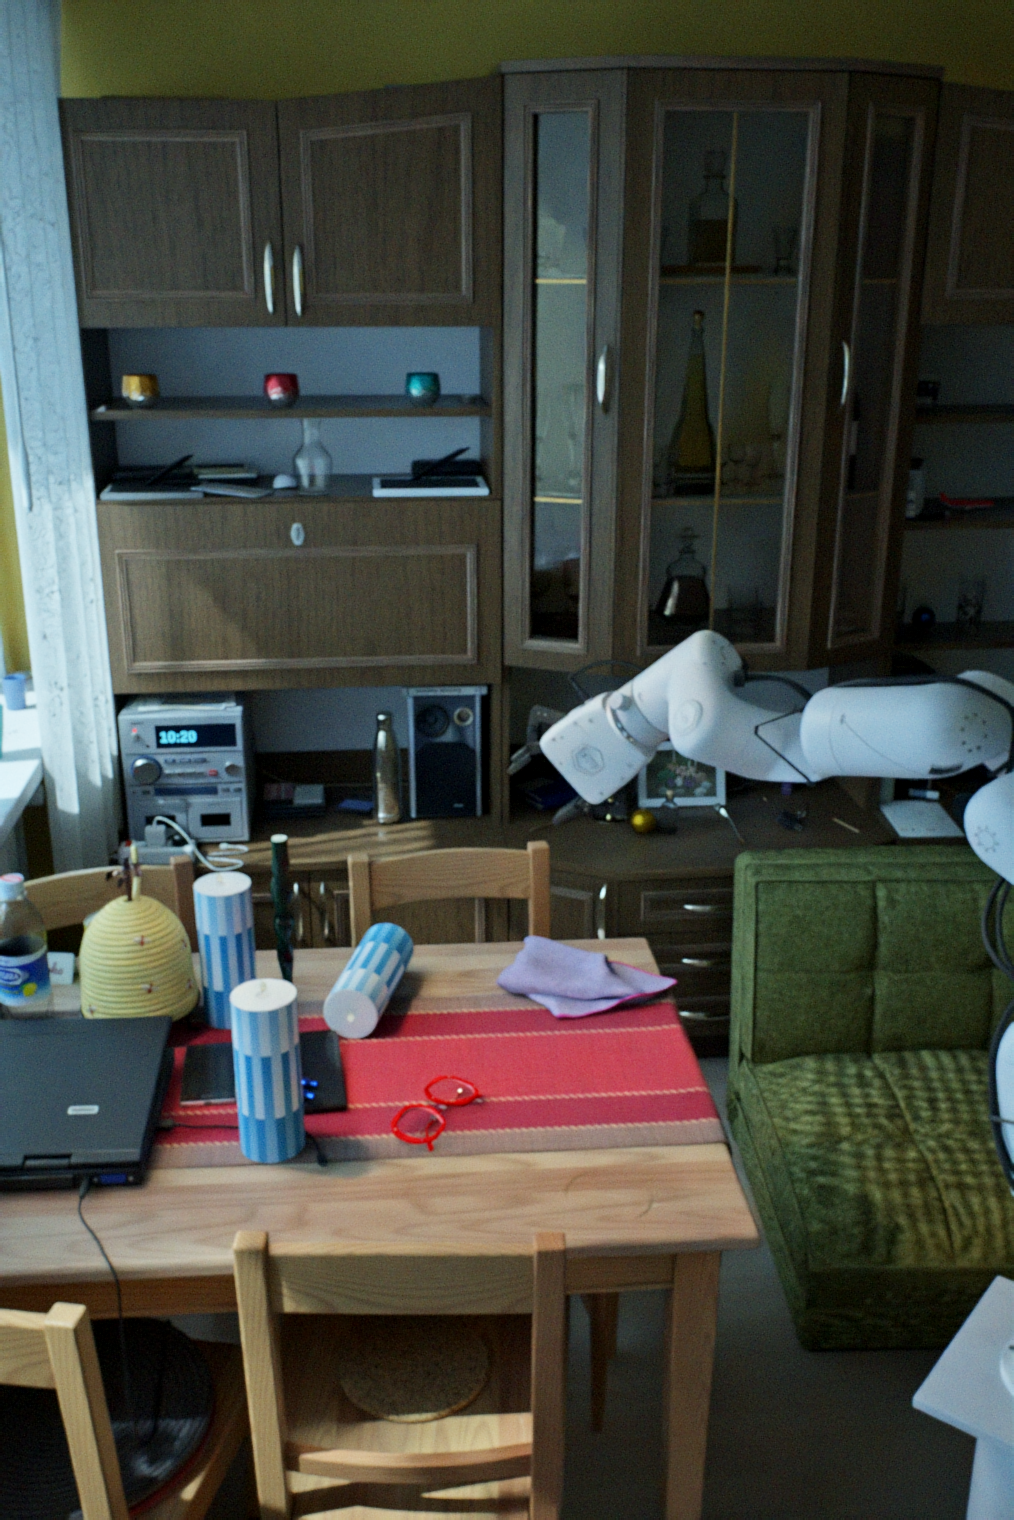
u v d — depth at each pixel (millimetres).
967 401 3518
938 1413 1351
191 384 3322
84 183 2838
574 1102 1845
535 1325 1467
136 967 1922
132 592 3110
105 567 3086
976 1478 1426
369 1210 1639
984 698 1320
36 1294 1609
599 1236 1596
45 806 3629
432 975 2171
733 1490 2201
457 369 3371
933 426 3529
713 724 1474
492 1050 1965
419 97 2850
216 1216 1628
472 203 2924
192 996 1993
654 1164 1722
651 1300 2600
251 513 3080
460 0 3133
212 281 2922
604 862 3184
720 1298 2605
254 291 2932
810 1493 2196
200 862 3182
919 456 3550
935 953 2829
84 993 1968
